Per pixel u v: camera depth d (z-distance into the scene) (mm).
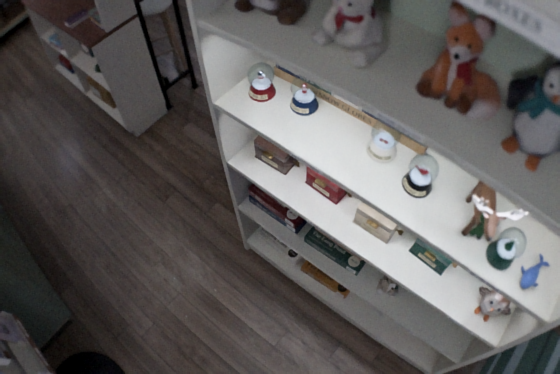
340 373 1737
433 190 1001
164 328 1886
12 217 2271
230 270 2063
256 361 1789
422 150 1047
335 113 1159
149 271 2065
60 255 2118
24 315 1504
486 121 726
